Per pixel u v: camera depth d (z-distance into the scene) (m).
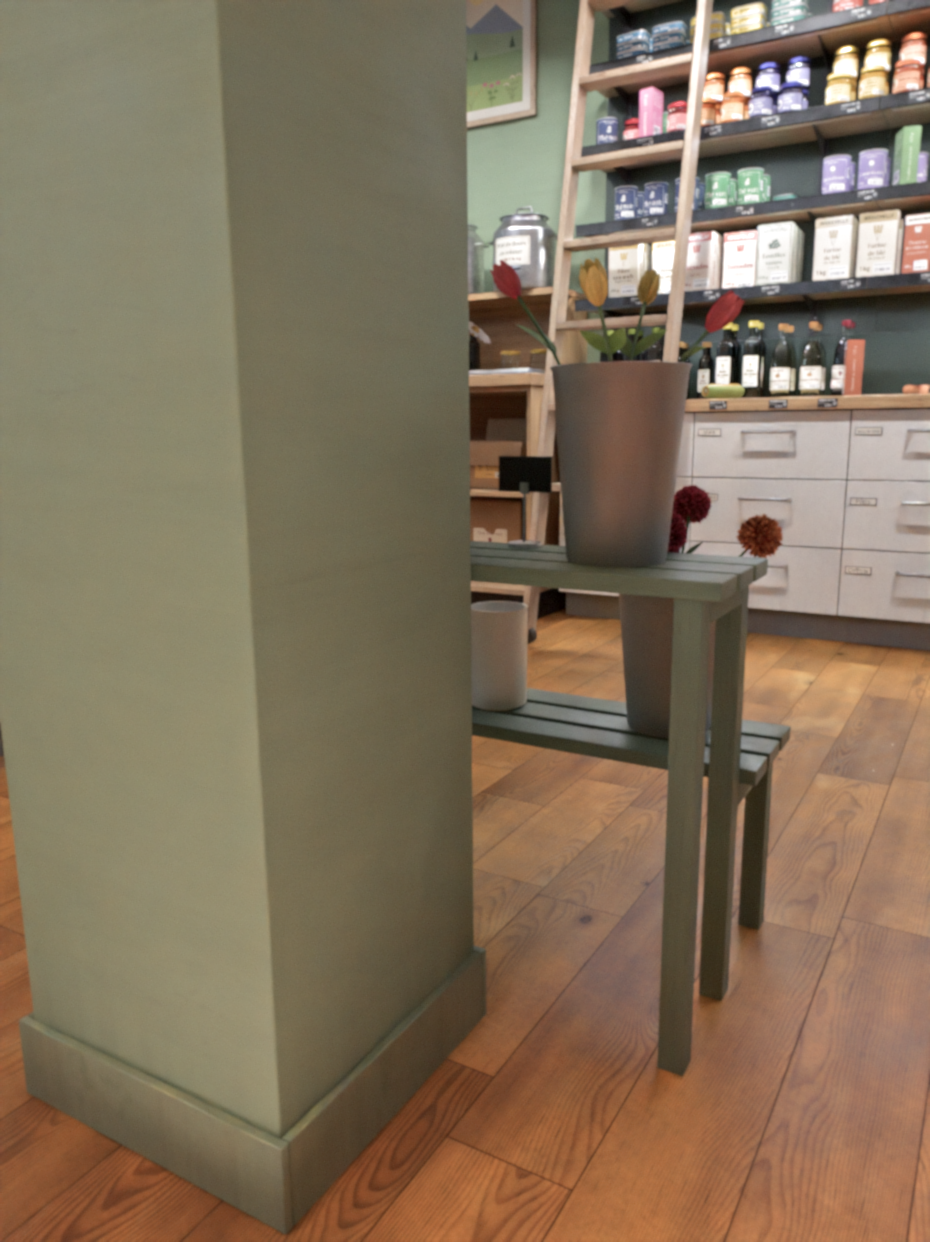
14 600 0.890
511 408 3.934
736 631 1.078
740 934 1.324
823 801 1.791
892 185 2.845
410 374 0.896
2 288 0.818
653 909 1.395
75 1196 0.881
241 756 0.770
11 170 0.785
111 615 0.822
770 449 3.056
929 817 1.713
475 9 3.705
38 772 0.920
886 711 2.350
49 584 0.858
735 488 3.136
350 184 0.793
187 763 0.805
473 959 1.107
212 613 0.758
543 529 3.117
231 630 0.750
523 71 3.651
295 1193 0.841
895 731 2.196
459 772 1.053
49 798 0.918
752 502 3.116
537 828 1.682
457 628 1.019
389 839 0.941
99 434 0.788
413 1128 0.963
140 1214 0.860
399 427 0.889
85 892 0.915
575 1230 0.838
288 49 0.714
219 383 0.710
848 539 2.984
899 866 1.524
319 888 0.847
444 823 1.034
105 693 0.845
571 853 1.582
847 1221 0.845
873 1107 0.986
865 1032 1.108
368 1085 0.929
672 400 0.980
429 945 1.031
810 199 2.969
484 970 1.131
